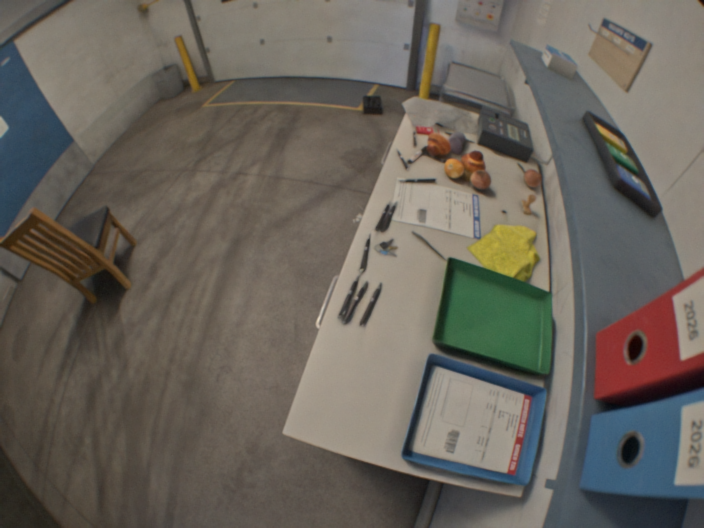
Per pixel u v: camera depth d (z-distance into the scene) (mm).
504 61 1844
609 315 266
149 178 2279
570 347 682
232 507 1418
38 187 1794
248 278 1855
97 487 1404
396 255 824
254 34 2196
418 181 914
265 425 1567
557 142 374
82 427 1534
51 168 1858
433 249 823
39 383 1630
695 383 126
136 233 2043
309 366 730
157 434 1541
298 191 2092
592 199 327
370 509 1419
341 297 787
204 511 1404
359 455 662
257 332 1737
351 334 754
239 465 1496
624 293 275
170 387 1635
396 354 736
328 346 745
